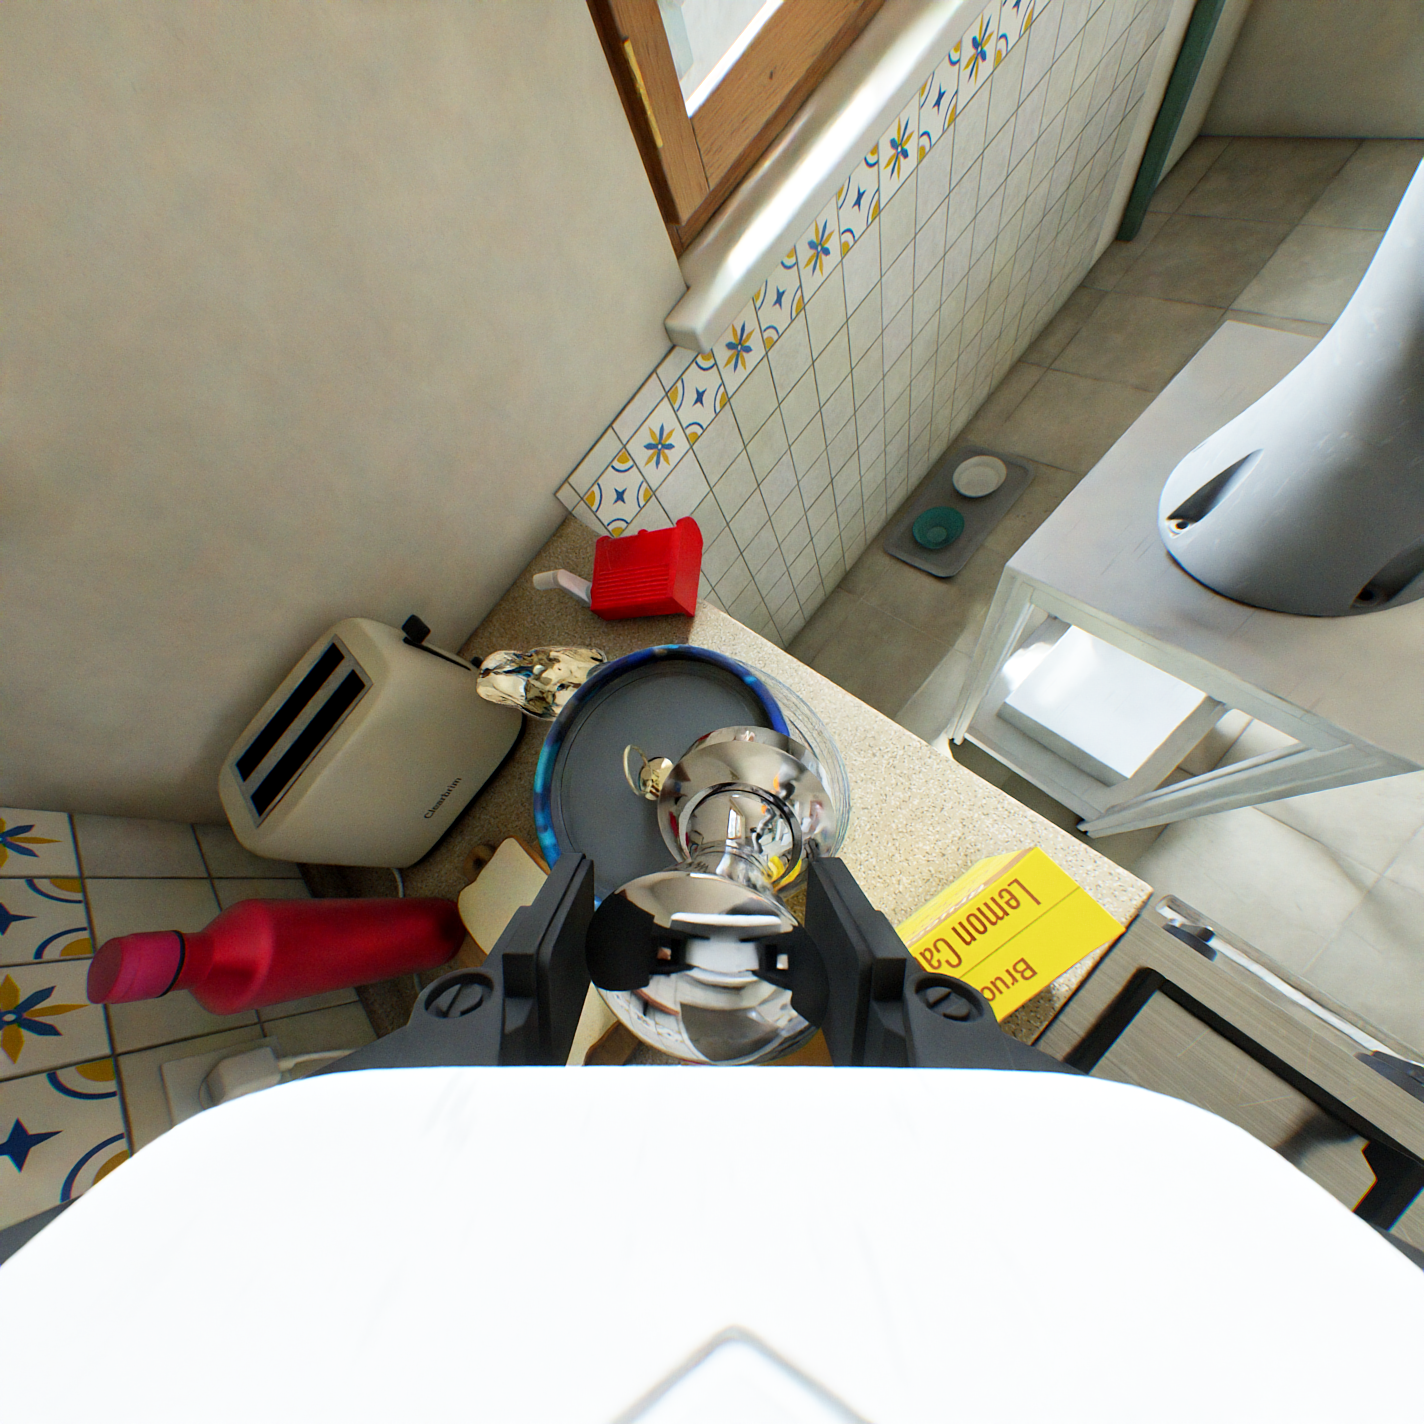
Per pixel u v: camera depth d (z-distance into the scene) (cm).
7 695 44.3
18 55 29.8
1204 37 114.2
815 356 90.2
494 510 65.7
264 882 60.9
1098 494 57.0
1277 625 47.7
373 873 66.8
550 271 54.9
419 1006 7.1
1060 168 110.6
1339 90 131.8
